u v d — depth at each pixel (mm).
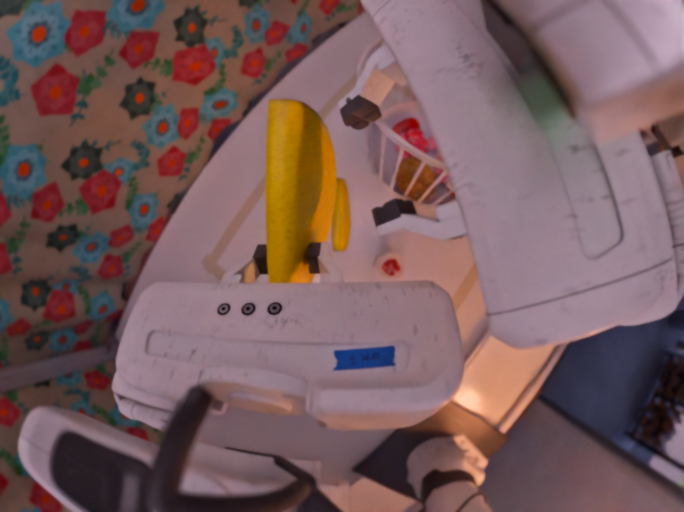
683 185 56
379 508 483
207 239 566
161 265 574
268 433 523
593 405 1161
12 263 203
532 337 68
